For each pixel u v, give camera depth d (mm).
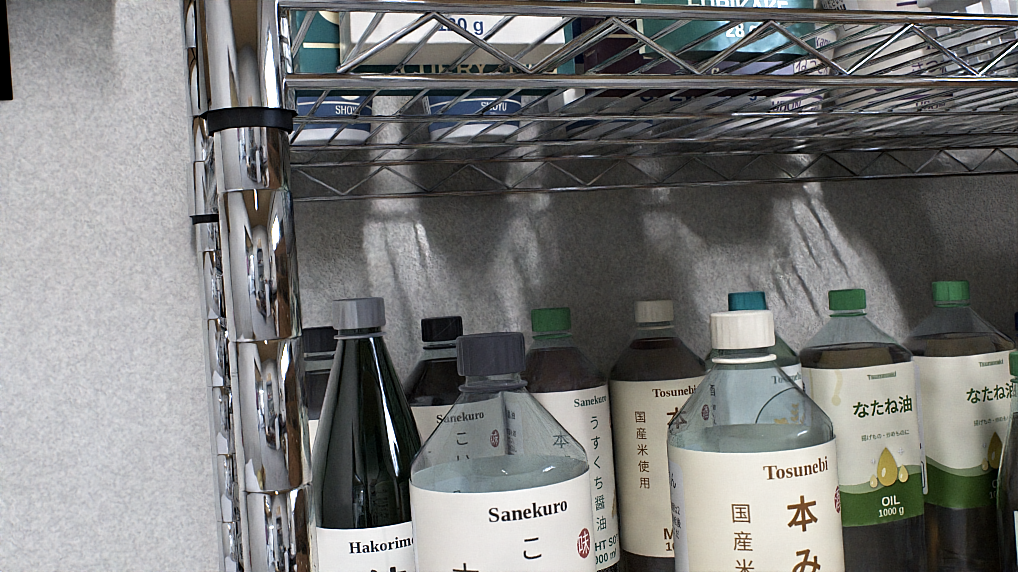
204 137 711
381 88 338
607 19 366
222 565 715
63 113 718
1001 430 842
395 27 408
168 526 736
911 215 973
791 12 391
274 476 319
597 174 860
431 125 701
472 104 682
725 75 382
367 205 791
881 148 933
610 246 863
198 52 323
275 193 323
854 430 797
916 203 975
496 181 806
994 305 1006
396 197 776
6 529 700
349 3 332
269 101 318
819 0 941
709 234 896
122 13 733
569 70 526
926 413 850
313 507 331
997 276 1008
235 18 315
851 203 949
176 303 741
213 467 716
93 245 723
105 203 726
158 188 739
